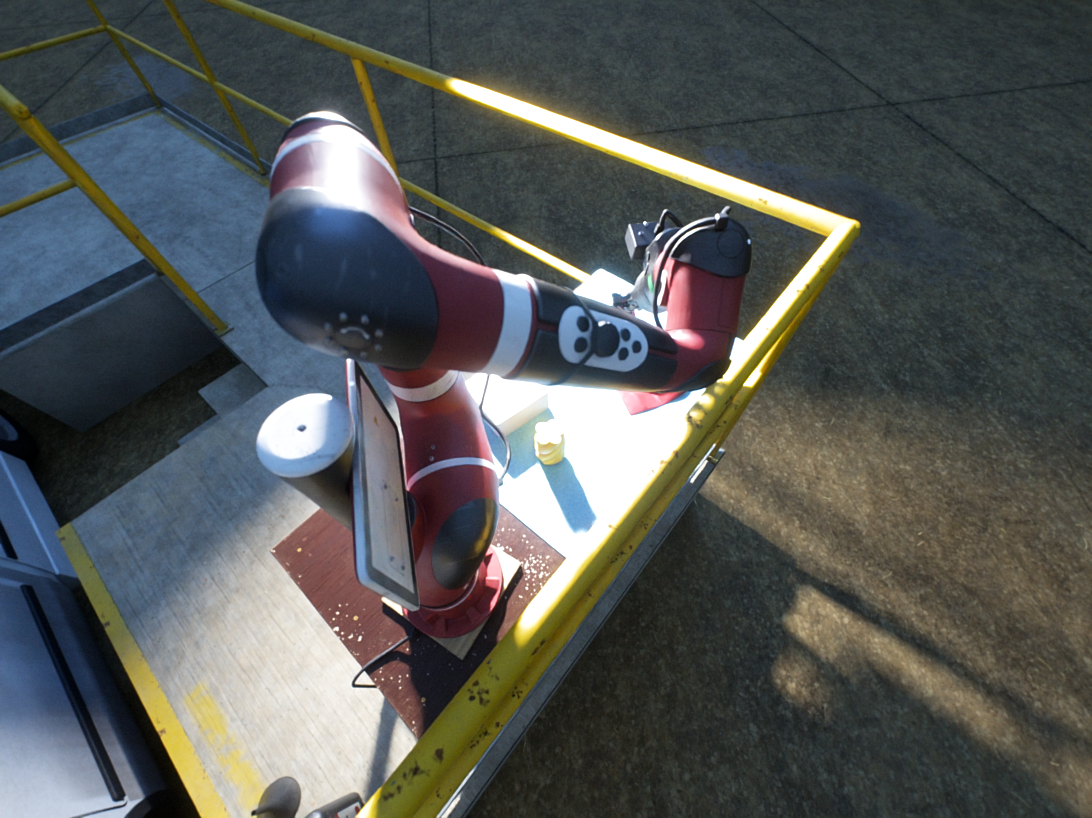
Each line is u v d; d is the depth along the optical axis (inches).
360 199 11.62
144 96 158.02
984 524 91.56
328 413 15.08
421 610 31.25
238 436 81.24
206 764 54.68
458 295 12.12
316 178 11.69
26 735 52.31
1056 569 86.25
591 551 23.75
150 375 117.53
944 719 73.95
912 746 72.16
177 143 145.73
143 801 57.29
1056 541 89.16
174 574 67.73
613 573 43.01
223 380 99.29
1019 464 98.60
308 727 56.39
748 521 93.70
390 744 55.12
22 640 61.88
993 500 94.29
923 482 97.08
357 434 16.95
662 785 70.60
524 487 39.51
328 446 14.39
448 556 23.03
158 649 62.03
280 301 10.53
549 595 22.64
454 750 19.46
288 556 36.98
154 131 151.18
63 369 102.80
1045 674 76.90
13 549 73.98
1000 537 89.99
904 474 98.28
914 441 102.69
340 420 14.93
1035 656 78.42
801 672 78.37
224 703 58.17
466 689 20.64
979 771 70.15
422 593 25.80
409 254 11.36
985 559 87.75
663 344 17.21
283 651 61.32
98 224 121.18
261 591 65.87
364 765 54.06
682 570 88.69
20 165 141.31
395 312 11.17
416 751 19.42
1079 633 80.13
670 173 46.05
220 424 82.87
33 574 74.02
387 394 85.34
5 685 55.03
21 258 113.86
